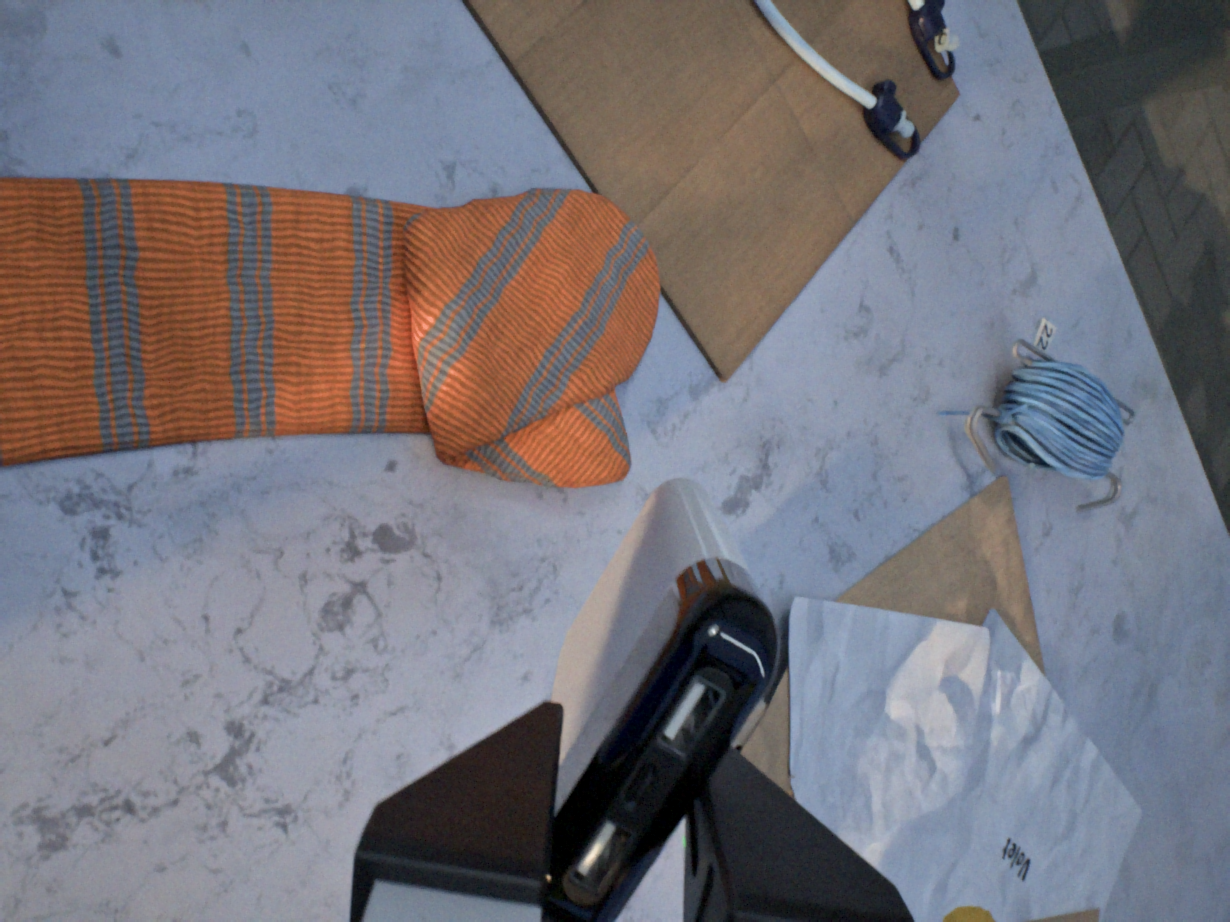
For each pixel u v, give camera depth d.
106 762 0.273
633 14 0.356
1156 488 0.611
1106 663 0.588
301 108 0.293
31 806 0.262
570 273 0.335
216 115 0.279
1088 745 0.578
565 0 0.339
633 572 0.237
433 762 0.332
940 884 0.496
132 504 0.273
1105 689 0.590
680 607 0.165
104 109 0.263
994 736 0.519
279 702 0.300
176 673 0.282
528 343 0.324
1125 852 0.615
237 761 0.294
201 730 0.287
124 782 0.276
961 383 0.488
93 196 0.259
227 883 0.294
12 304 0.250
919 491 0.473
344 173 0.302
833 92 0.418
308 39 0.293
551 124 0.340
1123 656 0.600
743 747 0.365
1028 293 0.517
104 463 0.268
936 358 0.475
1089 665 0.577
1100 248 0.556
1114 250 0.565
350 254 0.300
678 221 0.374
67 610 0.265
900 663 0.469
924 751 0.483
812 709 0.423
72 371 0.259
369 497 0.313
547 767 0.158
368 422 0.307
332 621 0.308
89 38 0.259
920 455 0.472
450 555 0.331
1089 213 0.548
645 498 0.377
